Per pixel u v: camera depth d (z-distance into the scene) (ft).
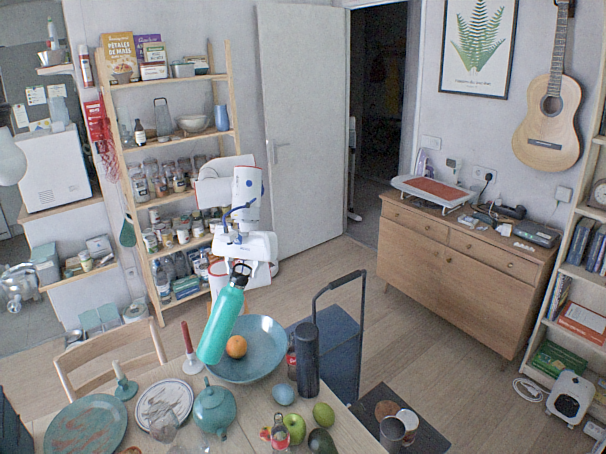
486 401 5.623
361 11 14.548
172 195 7.231
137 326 4.017
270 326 4.034
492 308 5.868
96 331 7.499
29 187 6.462
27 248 11.490
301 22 8.241
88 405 3.144
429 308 7.190
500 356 6.499
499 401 5.585
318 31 8.603
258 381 3.546
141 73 6.235
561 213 5.674
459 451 4.875
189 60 7.263
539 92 5.229
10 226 12.248
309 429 3.029
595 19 4.406
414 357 6.701
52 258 6.884
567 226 4.860
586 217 5.243
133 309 8.039
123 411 3.080
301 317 7.952
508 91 5.961
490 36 5.957
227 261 3.005
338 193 10.787
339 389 4.920
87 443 2.786
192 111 7.920
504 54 5.834
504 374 6.093
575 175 5.329
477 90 6.473
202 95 7.947
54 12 12.462
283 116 8.743
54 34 7.186
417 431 3.785
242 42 8.127
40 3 12.031
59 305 7.373
